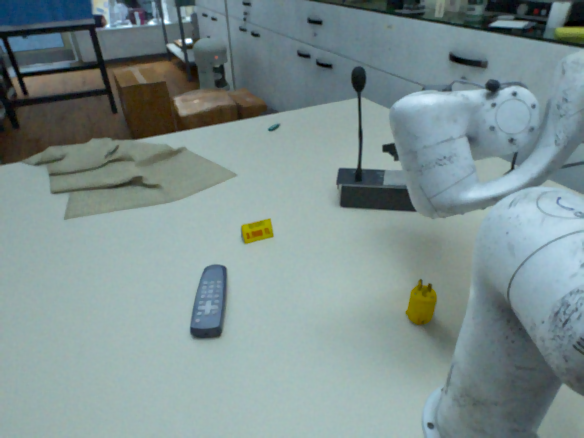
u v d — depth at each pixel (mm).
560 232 290
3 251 825
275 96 2733
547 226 299
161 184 1001
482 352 373
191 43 5152
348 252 783
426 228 840
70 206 960
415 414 509
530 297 286
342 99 1940
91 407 533
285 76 2493
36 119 3705
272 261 768
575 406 511
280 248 801
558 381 360
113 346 614
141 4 8421
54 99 3526
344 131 1297
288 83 2479
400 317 642
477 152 470
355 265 750
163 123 3184
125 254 802
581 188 1022
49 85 4682
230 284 719
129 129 3400
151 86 3016
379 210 903
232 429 501
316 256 776
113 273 756
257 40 2775
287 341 610
